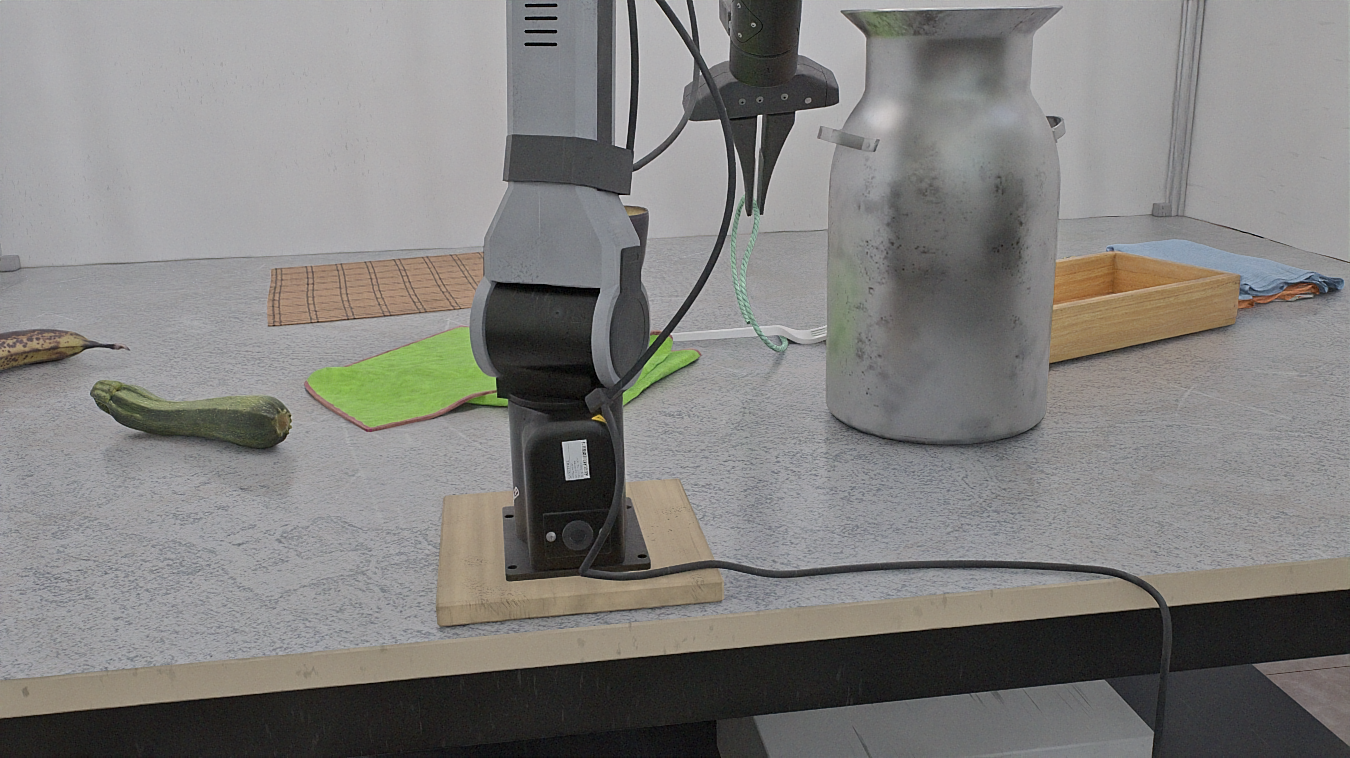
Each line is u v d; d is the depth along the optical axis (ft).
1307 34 4.925
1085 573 2.222
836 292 2.940
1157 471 2.695
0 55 4.961
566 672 2.122
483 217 5.442
